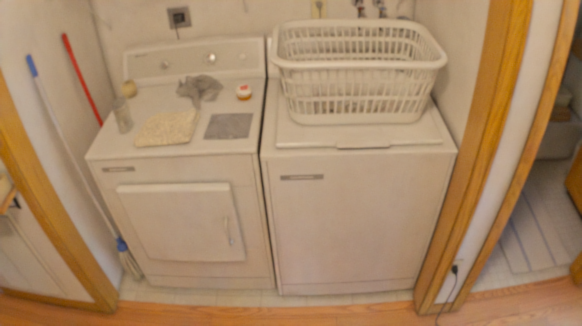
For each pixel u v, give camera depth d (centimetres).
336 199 144.9
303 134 135.6
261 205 152.9
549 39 84.9
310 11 174.1
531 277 186.5
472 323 171.6
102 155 136.4
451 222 135.6
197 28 179.0
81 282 162.4
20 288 176.4
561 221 213.8
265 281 189.1
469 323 171.9
